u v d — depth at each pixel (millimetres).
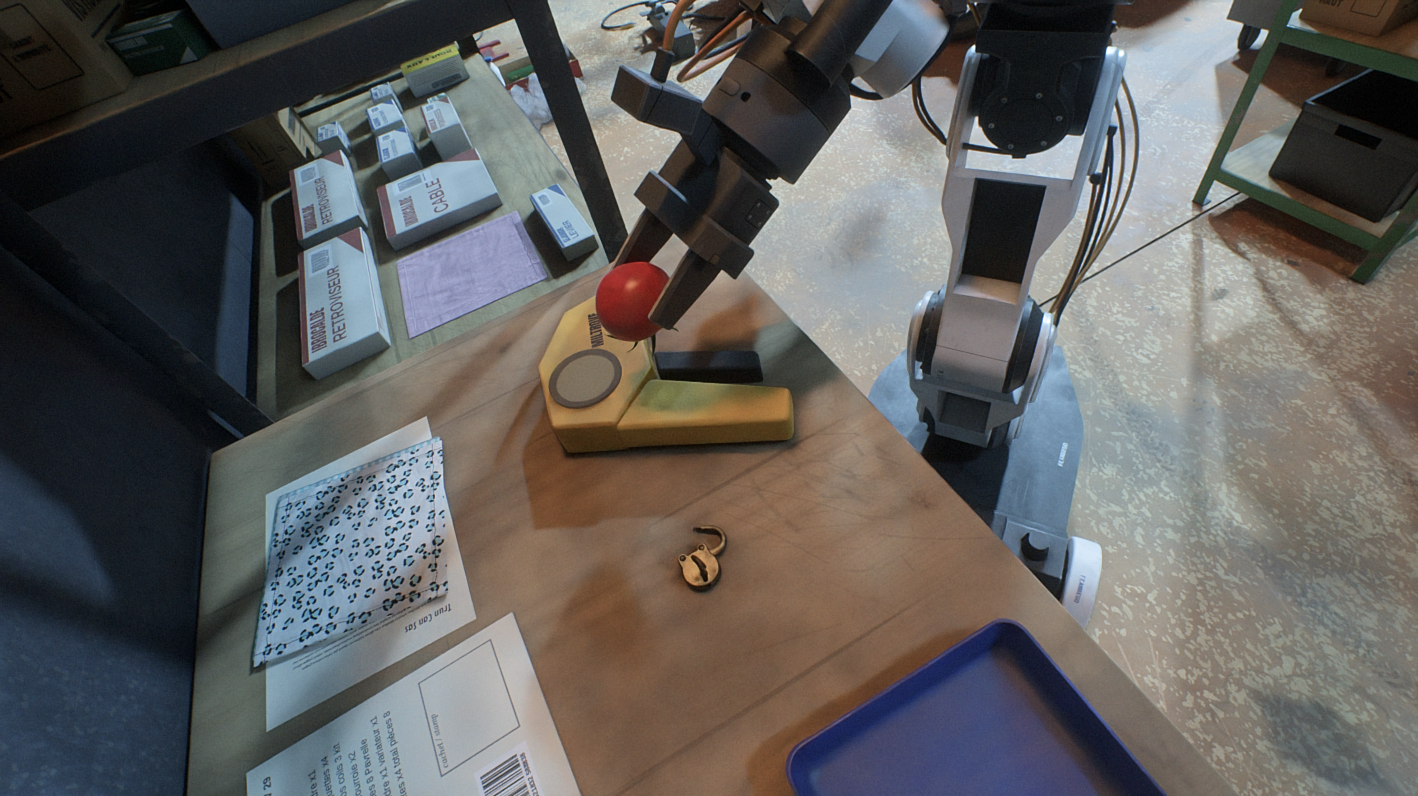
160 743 437
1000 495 1239
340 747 431
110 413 549
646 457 547
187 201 889
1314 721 1048
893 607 429
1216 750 1050
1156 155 2086
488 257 857
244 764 437
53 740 370
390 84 1363
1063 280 1801
